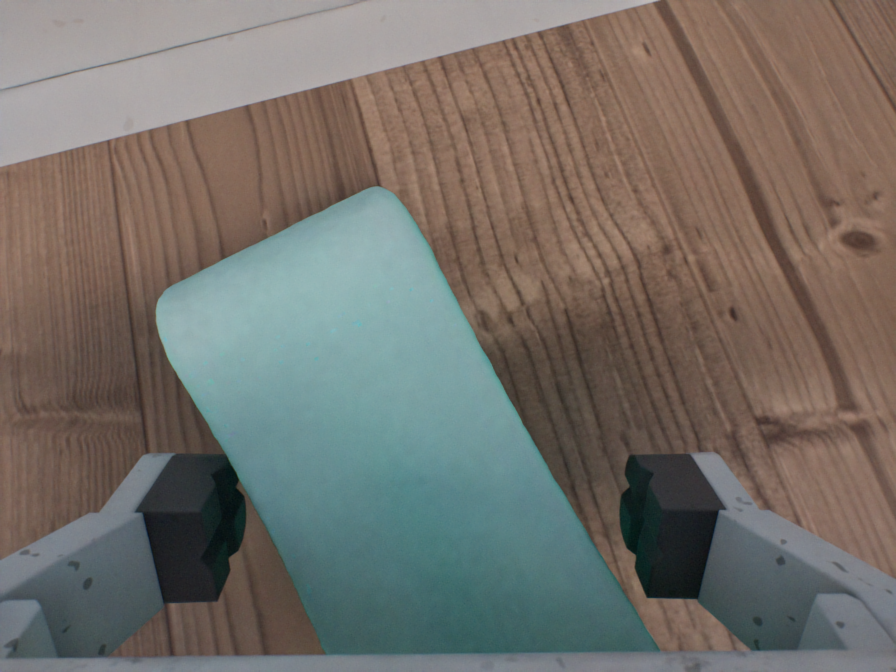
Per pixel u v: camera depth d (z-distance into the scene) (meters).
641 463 0.102
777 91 0.214
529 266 0.198
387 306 0.096
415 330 0.097
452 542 0.094
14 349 0.196
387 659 0.058
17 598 0.075
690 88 0.216
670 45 0.221
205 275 0.098
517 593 0.092
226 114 0.219
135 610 0.091
